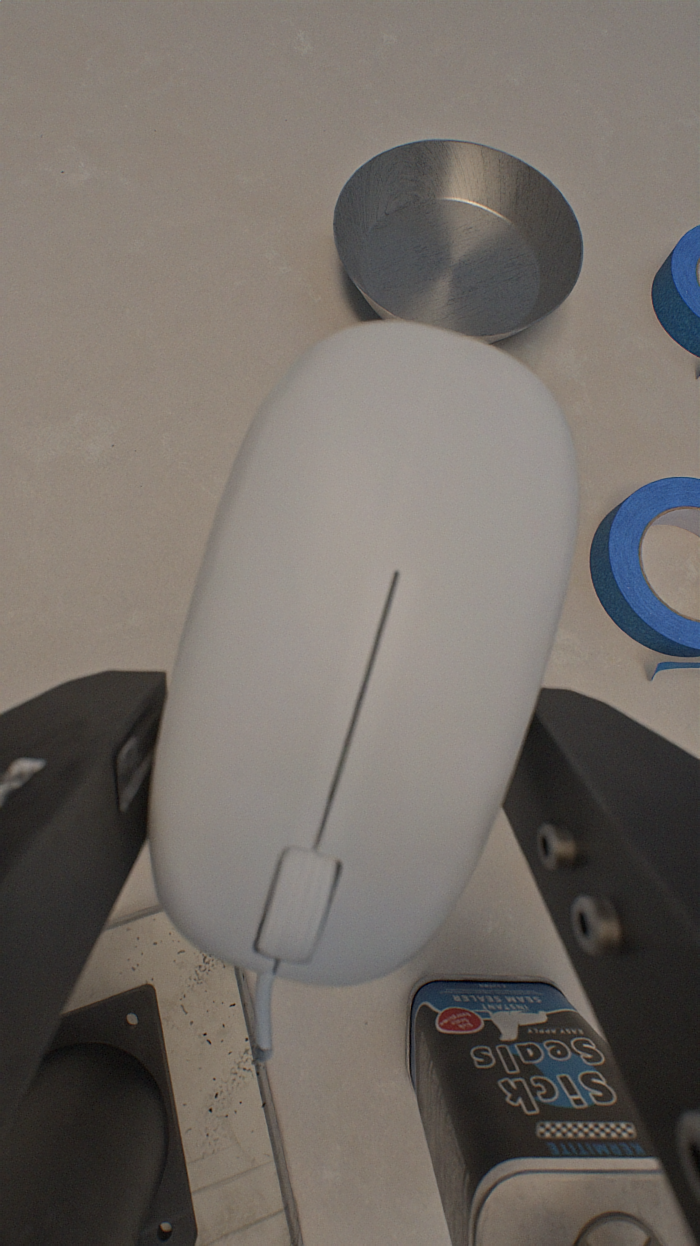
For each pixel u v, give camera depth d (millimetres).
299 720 66
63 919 58
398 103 370
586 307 332
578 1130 138
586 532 289
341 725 66
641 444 307
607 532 270
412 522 66
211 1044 205
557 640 271
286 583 66
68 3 375
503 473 69
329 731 66
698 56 407
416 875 71
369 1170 207
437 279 314
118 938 212
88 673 251
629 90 390
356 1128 210
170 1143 192
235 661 67
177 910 76
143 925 214
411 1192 206
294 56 376
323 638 65
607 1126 140
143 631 258
